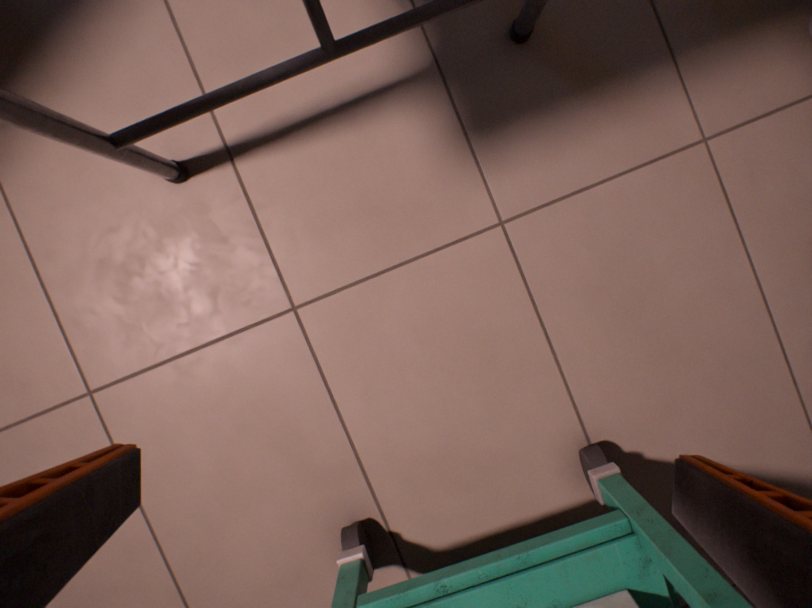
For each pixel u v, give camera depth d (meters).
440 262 0.842
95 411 0.838
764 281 0.856
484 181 0.840
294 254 0.836
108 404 0.838
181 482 0.846
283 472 0.849
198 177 0.828
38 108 0.488
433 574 0.672
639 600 0.645
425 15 0.622
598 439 0.860
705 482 0.102
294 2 0.821
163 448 0.843
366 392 0.847
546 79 0.835
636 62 0.837
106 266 0.830
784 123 0.846
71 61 0.816
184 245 0.831
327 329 0.842
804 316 0.860
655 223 0.848
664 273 0.851
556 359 0.854
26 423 0.836
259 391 0.843
